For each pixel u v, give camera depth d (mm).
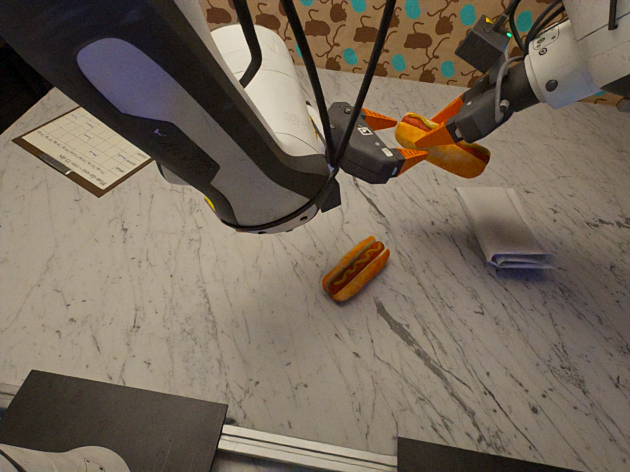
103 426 475
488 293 671
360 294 656
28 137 864
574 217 802
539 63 397
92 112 157
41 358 559
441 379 570
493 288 678
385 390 556
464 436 523
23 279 639
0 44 2493
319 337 602
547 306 661
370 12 993
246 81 198
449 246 734
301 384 555
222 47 274
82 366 554
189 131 176
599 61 308
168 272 663
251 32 156
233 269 674
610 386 578
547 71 393
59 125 898
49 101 961
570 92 397
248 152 203
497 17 955
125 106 155
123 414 485
